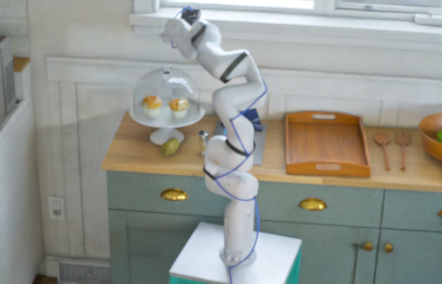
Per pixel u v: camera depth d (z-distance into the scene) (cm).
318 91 363.6
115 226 348.3
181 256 312.8
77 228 403.9
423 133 347.6
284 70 359.9
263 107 370.3
